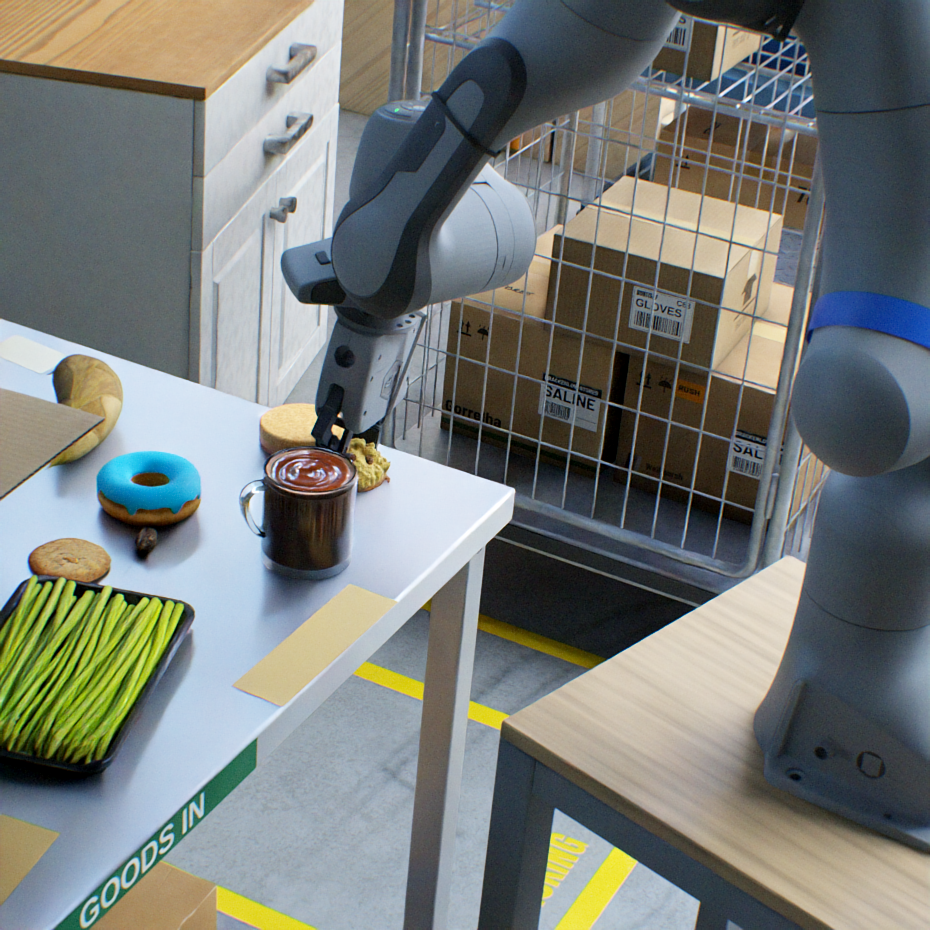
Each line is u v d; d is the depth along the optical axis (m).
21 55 3.116
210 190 3.158
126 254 3.212
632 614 3.316
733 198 4.092
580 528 3.140
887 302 1.341
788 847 1.476
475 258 1.609
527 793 1.590
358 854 2.748
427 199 1.534
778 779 1.533
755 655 1.690
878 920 1.413
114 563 1.720
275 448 1.886
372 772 2.906
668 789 1.526
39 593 1.660
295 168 3.612
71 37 3.207
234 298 3.395
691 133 4.092
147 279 3.225
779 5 1.322
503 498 1.868
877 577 1.461
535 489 3.233
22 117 3.136
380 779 2.893
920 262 1.343
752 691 1.645
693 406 3.141
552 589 3.362
